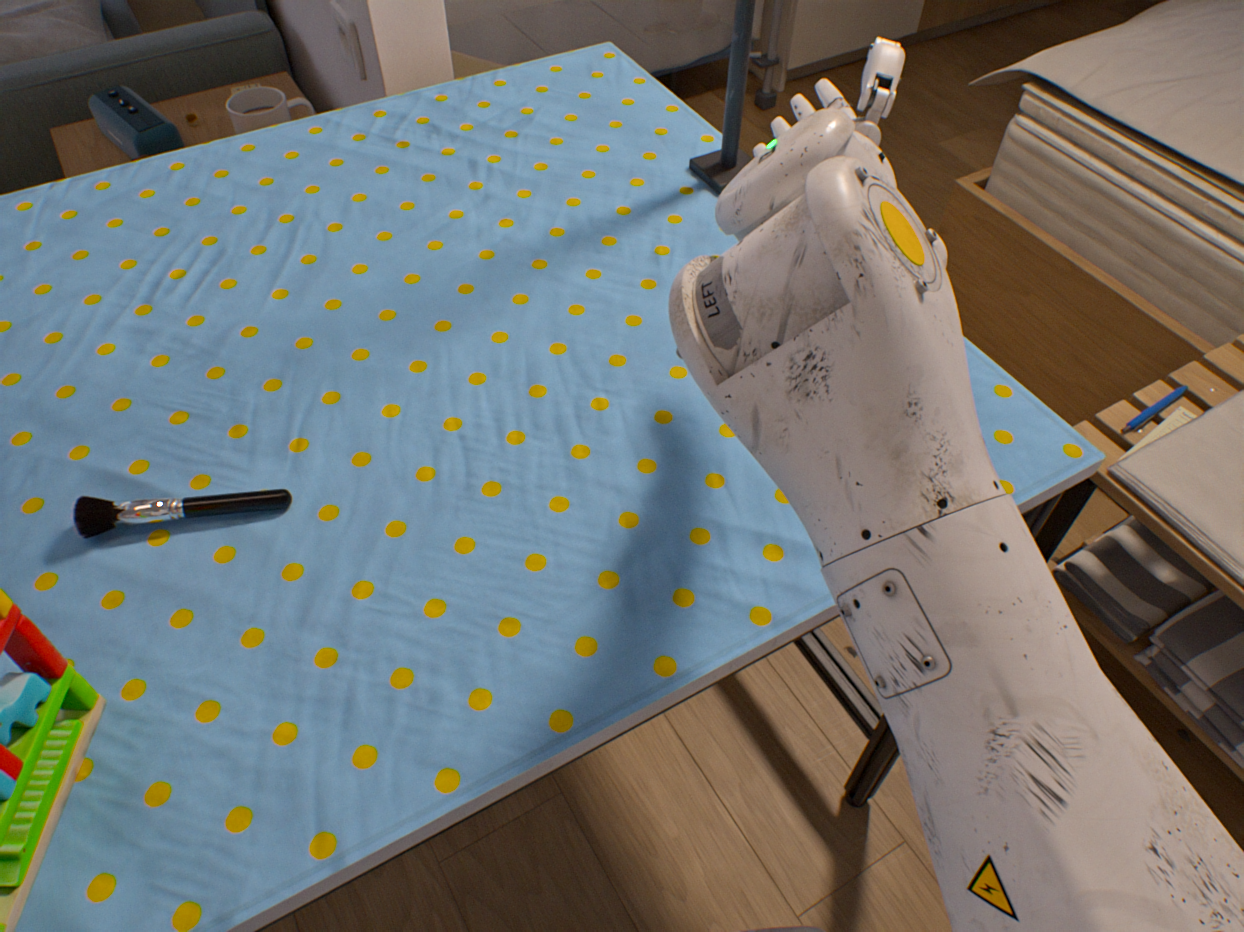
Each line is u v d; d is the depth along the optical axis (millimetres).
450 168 940
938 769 319
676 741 1330
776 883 1203
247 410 711
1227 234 1318
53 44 1599
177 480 663
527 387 731
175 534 632
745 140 2431
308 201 898
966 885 317
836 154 398
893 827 1252
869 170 362
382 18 1116
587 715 549
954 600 316
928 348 334
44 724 488
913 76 2683
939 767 319
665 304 801
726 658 575
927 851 1232
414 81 1193
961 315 1783
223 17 1524
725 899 1189
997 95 2616
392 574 613
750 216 408
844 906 1185
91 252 840
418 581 609
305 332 771
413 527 639
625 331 777
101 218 876
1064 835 289
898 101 2583
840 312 332
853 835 1245
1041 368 1657
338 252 845
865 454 334
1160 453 1067
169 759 527
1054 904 286
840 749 1325
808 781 1293
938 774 320
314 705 550
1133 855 287
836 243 331
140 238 855
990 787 304
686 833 1244
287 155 953
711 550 629
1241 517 1005
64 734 517
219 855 492
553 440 694
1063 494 1155
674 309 384
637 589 608
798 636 640
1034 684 306
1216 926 283
